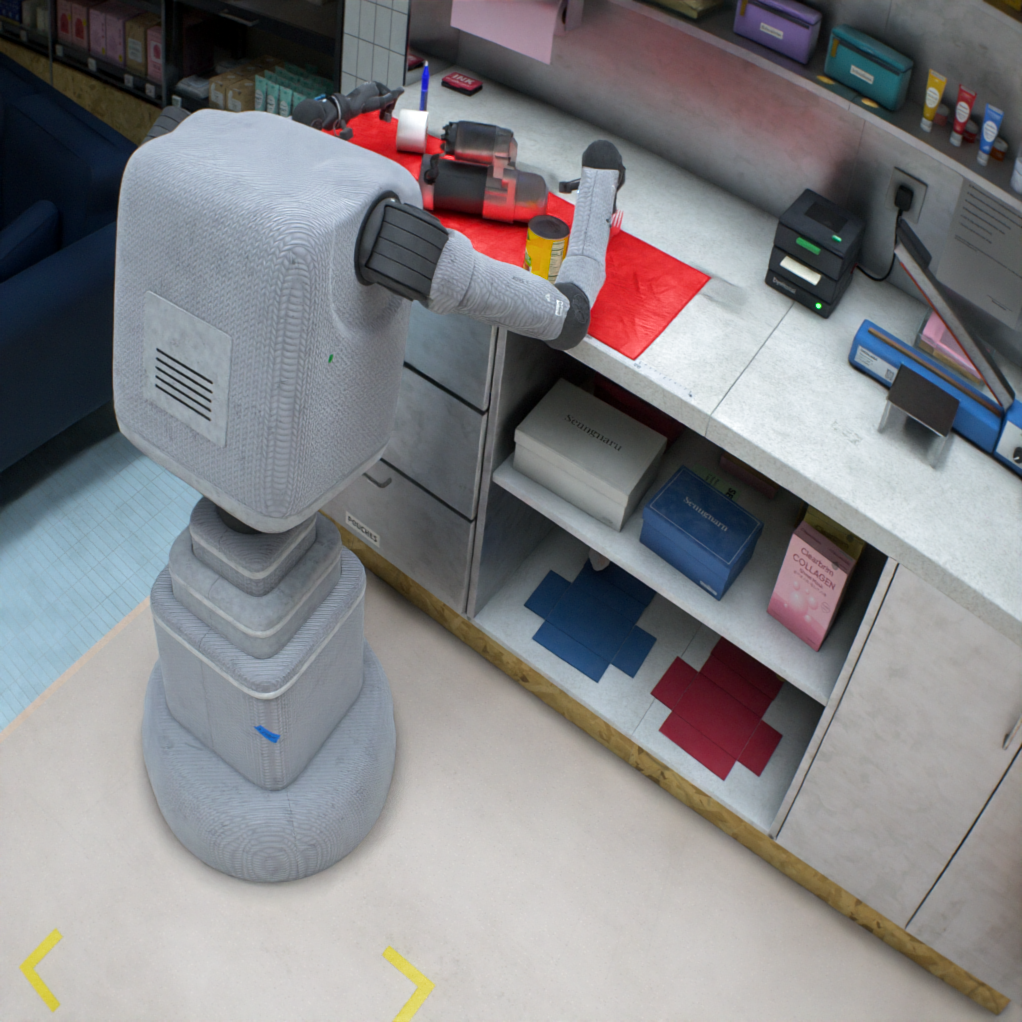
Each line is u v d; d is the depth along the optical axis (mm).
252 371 1365
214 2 2953
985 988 1853
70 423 2393
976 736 1568
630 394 2175
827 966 1945
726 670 2290
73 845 1900
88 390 2375
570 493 2031
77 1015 1655
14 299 2018
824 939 1989
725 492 2128
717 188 2198
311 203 1304
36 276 2067
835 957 1961
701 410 1624
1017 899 1639
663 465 2161
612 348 1699
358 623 1929
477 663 2392
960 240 1891
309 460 1454
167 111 1529
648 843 2119
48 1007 1649
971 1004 1883
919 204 1911
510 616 2322
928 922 1808
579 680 2224
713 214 2104
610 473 1977
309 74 3104
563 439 2027
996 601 1415
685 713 2194
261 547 1681
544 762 2230
